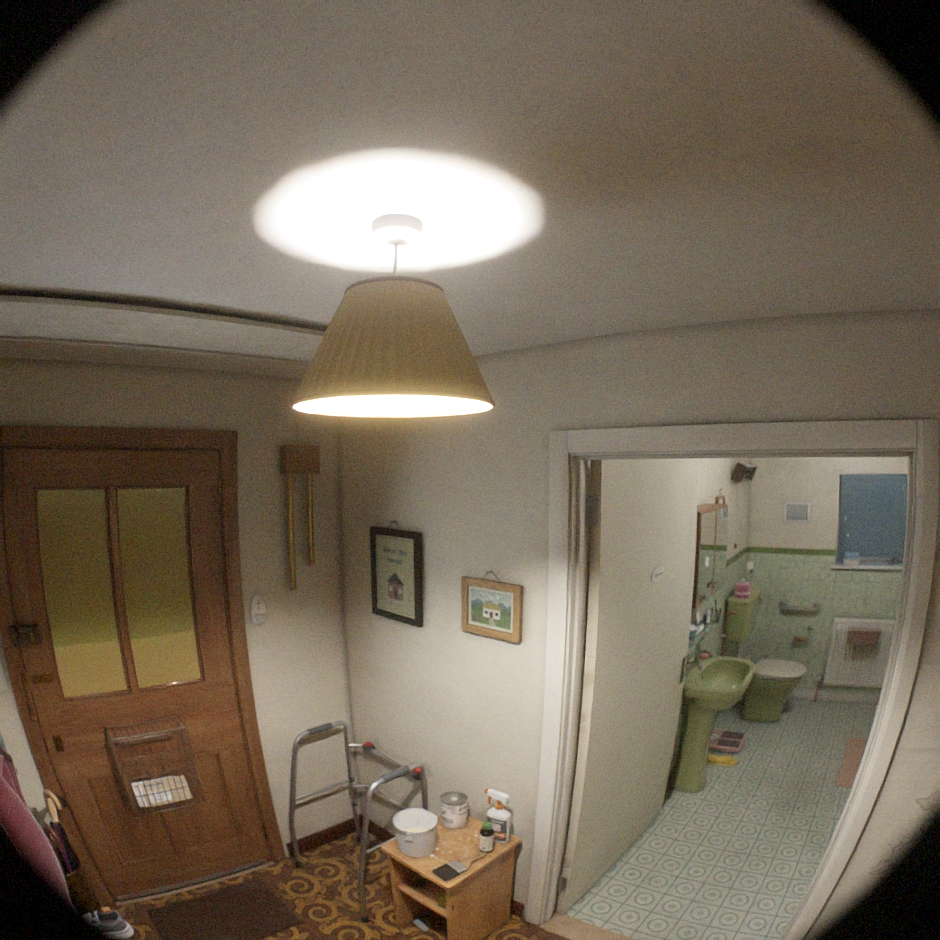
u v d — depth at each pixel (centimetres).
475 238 87.4
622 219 76.7
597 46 36.8
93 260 76.8
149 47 30.0
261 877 186.4
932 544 89.0
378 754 222.9
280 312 127.7
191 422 191.7
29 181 44.6
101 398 162.6
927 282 74.0
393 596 218.9
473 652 191.5
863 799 91.1
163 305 110.8
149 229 70.3
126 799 153.4
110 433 164.6
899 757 87.4
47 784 126.4
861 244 67.8
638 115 47.9
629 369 150.9
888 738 90.3
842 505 352.5
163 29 28.2
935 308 86.6
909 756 85.2
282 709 217.5
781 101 38.6
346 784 240.5
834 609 347.3
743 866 177.7
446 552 200.4
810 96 35.8
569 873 169.7
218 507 200.7
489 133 54.5
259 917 155.3
